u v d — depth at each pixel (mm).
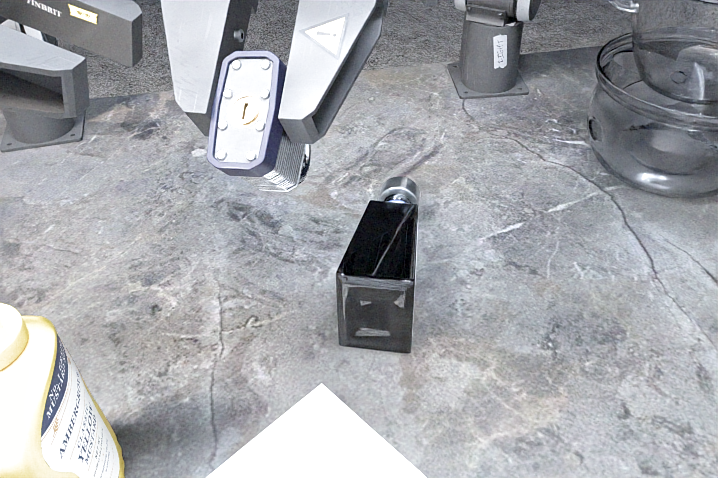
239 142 271
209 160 272
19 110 272
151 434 466
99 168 715
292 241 617
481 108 791
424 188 674
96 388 497
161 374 505
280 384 495
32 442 324
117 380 502
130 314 553
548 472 437
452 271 582
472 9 755
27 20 311
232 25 292
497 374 498
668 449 448
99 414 424
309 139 284
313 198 666
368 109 796
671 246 600
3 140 753
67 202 671
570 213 639
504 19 749
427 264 590
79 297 569
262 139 267
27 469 326
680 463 441
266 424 470
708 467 438
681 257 589
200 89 276
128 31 299
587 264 585
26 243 624
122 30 300
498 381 493
